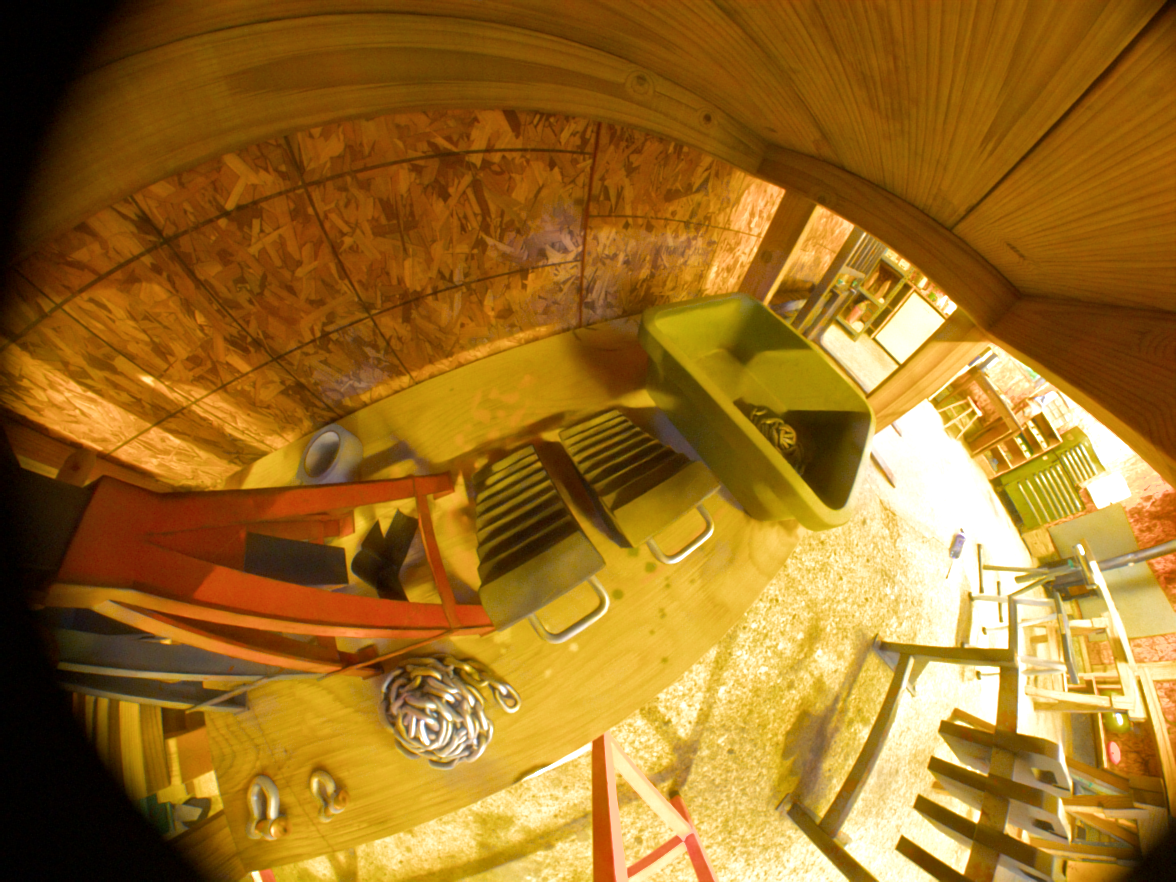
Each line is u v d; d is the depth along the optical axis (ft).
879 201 0.798
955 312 0.772
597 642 0.621
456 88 0.261
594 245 1.331
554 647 0.562
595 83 0.474
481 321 1.197
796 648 1.326
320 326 0.460
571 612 0.678
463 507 0.794
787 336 1.546
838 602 1.659
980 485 4.072
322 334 0.483
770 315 1.589
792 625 1.489
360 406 0.832
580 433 1.129
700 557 0.958
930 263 0.727
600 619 0.689
